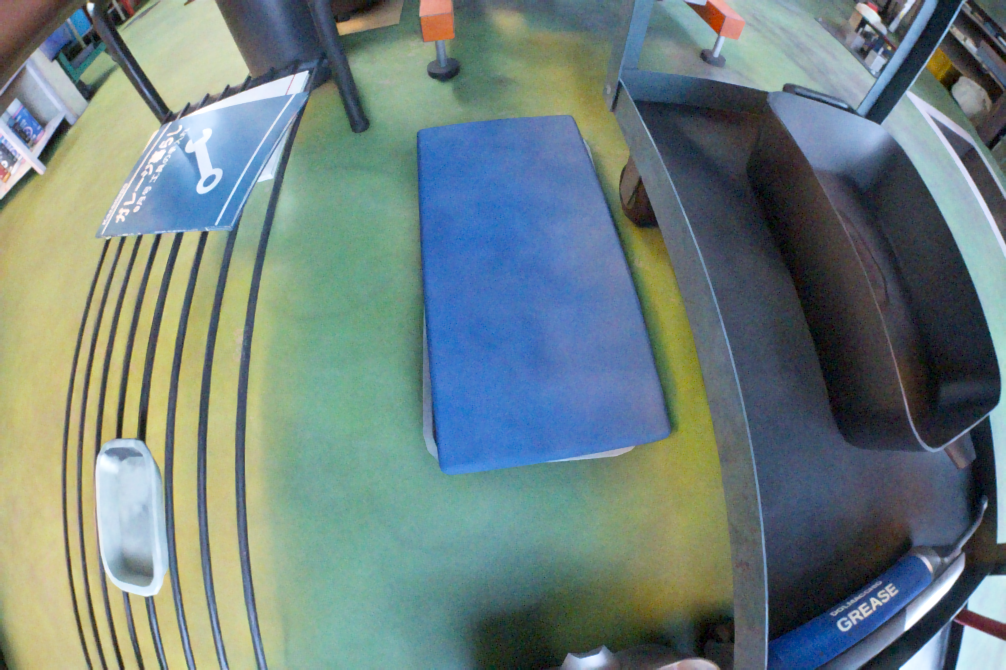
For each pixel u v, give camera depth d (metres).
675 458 0.362
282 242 0.452
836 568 0.198
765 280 0.275
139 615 0.289
